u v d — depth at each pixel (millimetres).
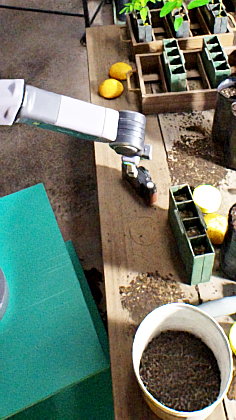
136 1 1504
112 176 1203
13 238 1249
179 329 898
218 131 1227
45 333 1059
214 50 1401
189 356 864
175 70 1334
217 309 896
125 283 987
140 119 750
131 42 1550
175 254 1029
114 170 1218
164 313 853
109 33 1697
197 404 808
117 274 1003
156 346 886
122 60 1569
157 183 1177
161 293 962
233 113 1097
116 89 1415
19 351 1034
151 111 1357
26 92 684
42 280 1155
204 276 957
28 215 1300
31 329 1068
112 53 1604
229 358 778
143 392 777
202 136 1289
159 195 1150
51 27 2860
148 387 825
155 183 1178
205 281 973
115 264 1021
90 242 1738
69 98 716
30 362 1016
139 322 924
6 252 1219
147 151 842
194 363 860
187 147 1259
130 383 845
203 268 932
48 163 2041
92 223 1799
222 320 918
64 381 983
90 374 991
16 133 2192
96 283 1615
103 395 1349
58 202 1883
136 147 736
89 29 1725
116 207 1131
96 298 1576
